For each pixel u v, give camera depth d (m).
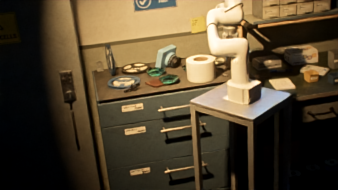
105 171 3.027
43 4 2.095
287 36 2.952
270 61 2.784
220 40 2.051
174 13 2.739
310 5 2.690
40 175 2.403
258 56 2.959
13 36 2.118
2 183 2.374
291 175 2.820
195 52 2.858
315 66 2.724
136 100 2.333
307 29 2.964
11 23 2.095
